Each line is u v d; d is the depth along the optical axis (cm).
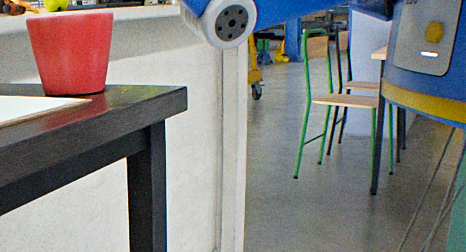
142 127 66.4
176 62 182.7
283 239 255.4
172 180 193.0
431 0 72.2
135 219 79.7
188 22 92.8
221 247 232.9
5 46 119.5
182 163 197.3
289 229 265.6
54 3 136.8
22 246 134.8
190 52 189.9
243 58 208.3
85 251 156.7
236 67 204.8
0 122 57.2
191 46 189.9
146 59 167.0
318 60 952.5
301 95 616.3
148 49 167.1
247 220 280.4
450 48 69.5
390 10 91.0
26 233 135.2
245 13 87.7
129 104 63.6
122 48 155.7
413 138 411.7
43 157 52.6
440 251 229.3
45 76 72.6
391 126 321.2
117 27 152.2
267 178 341.5
